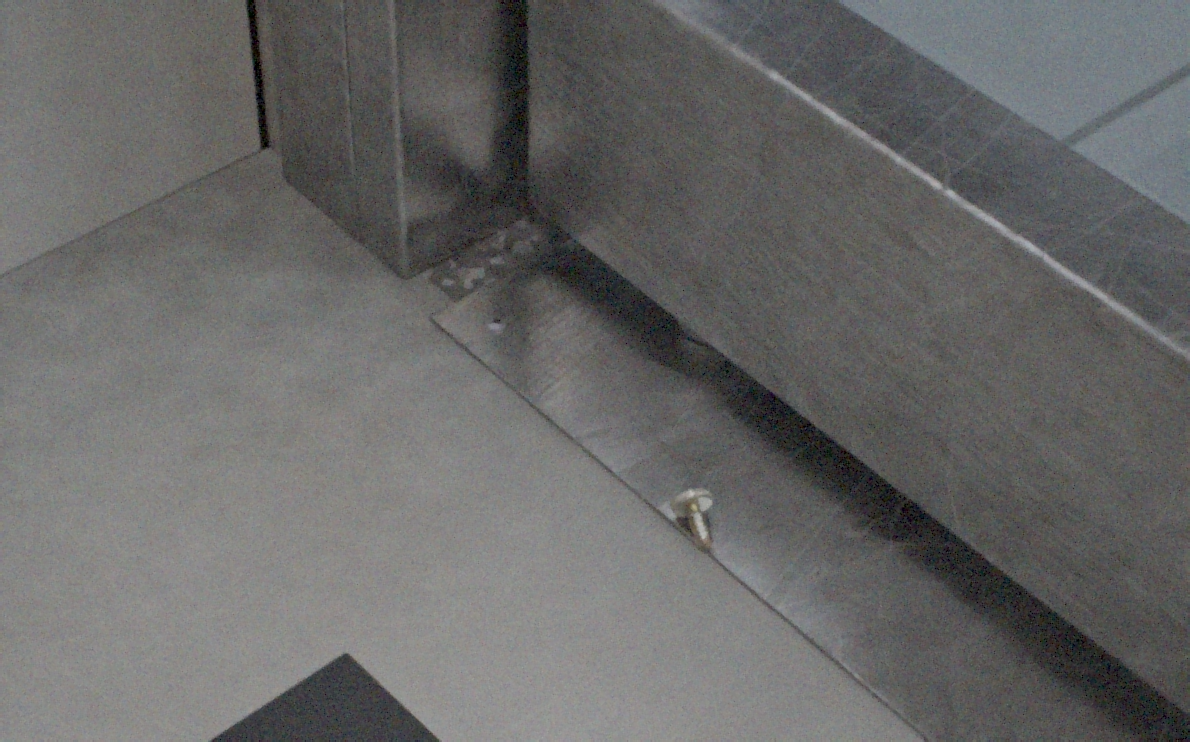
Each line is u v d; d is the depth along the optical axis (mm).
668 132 604
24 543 599
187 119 686
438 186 658
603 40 608
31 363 646
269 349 651
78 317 660
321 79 655
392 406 636
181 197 697
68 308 662
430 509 609
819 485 614
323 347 652
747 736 558
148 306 663
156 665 572
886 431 589
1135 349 505
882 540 601
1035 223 524
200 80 681
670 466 619
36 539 600
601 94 620
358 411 634
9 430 628
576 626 582
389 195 654
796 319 597
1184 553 522
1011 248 522
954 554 598
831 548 599
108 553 597
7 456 621
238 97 694
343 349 651
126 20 651
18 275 672
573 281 670
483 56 641
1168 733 558
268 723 556
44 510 607
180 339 654
